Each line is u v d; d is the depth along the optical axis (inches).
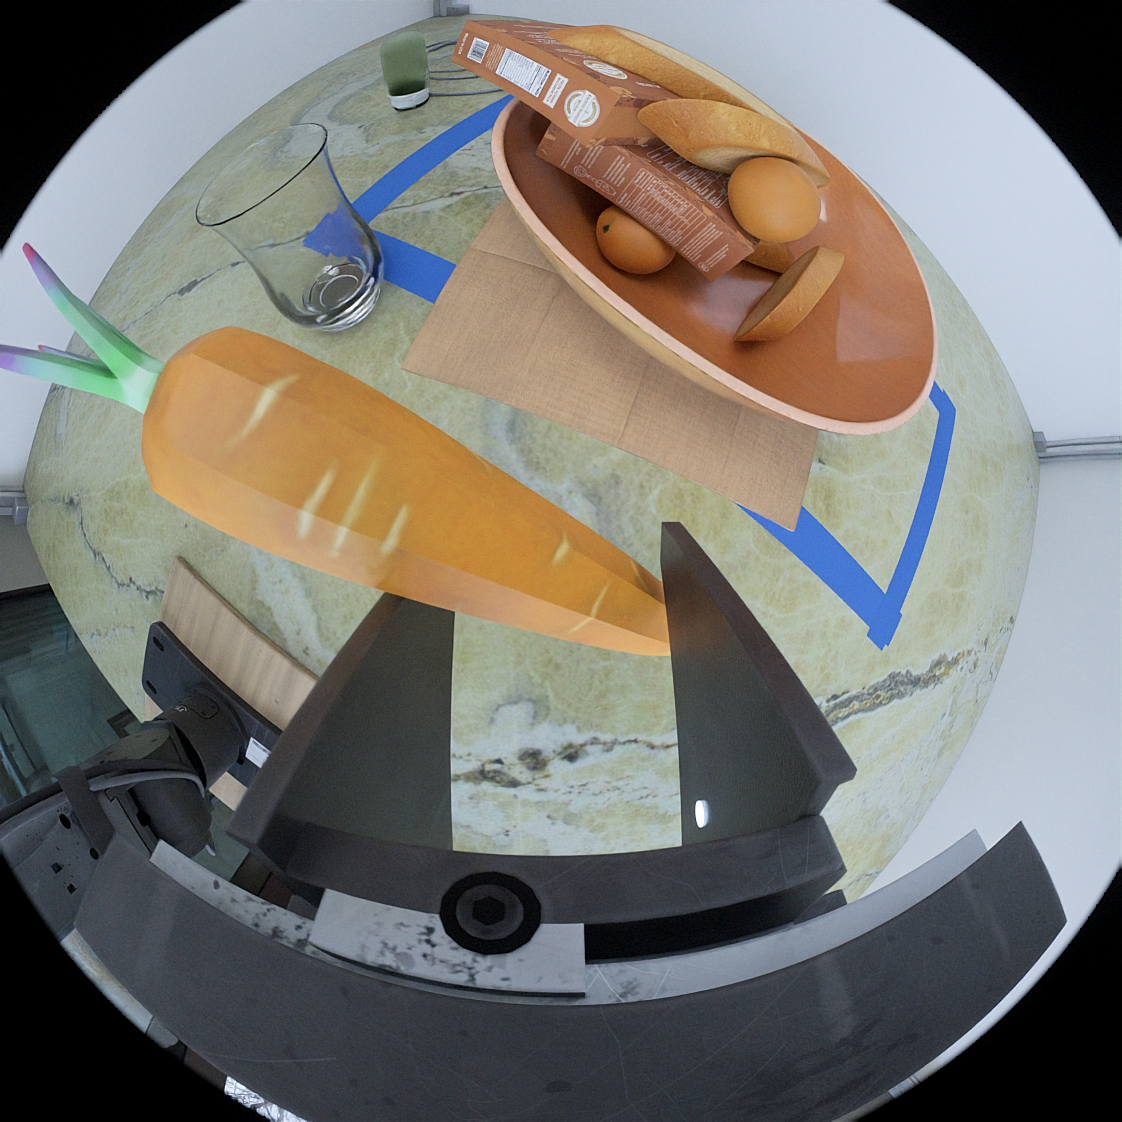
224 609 8.77
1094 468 8.68
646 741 10.94
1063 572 11.15
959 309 12.51
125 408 7.85
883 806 13.17
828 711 11.89
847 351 9.01
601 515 10.37
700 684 2.60
